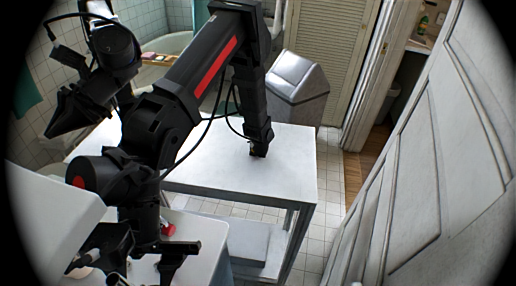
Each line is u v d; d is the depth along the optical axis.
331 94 2.128
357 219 0.969
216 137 0.774
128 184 0.258
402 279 0.342
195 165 0.675
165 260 0.294
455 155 0.331
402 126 0.805
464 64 0.423
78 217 0.128
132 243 0.248
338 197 1.712
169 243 0.306
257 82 0.479
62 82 1.494
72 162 0.233
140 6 2.091
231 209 1.582
